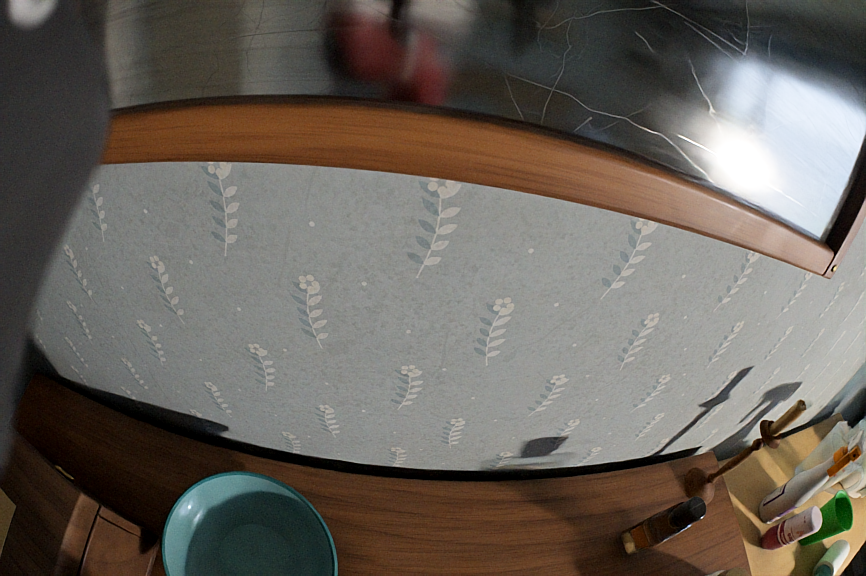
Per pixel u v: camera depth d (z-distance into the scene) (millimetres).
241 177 144
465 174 123
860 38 57
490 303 194
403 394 248
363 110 109
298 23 96
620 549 270
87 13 68
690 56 98
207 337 213
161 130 103
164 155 110
